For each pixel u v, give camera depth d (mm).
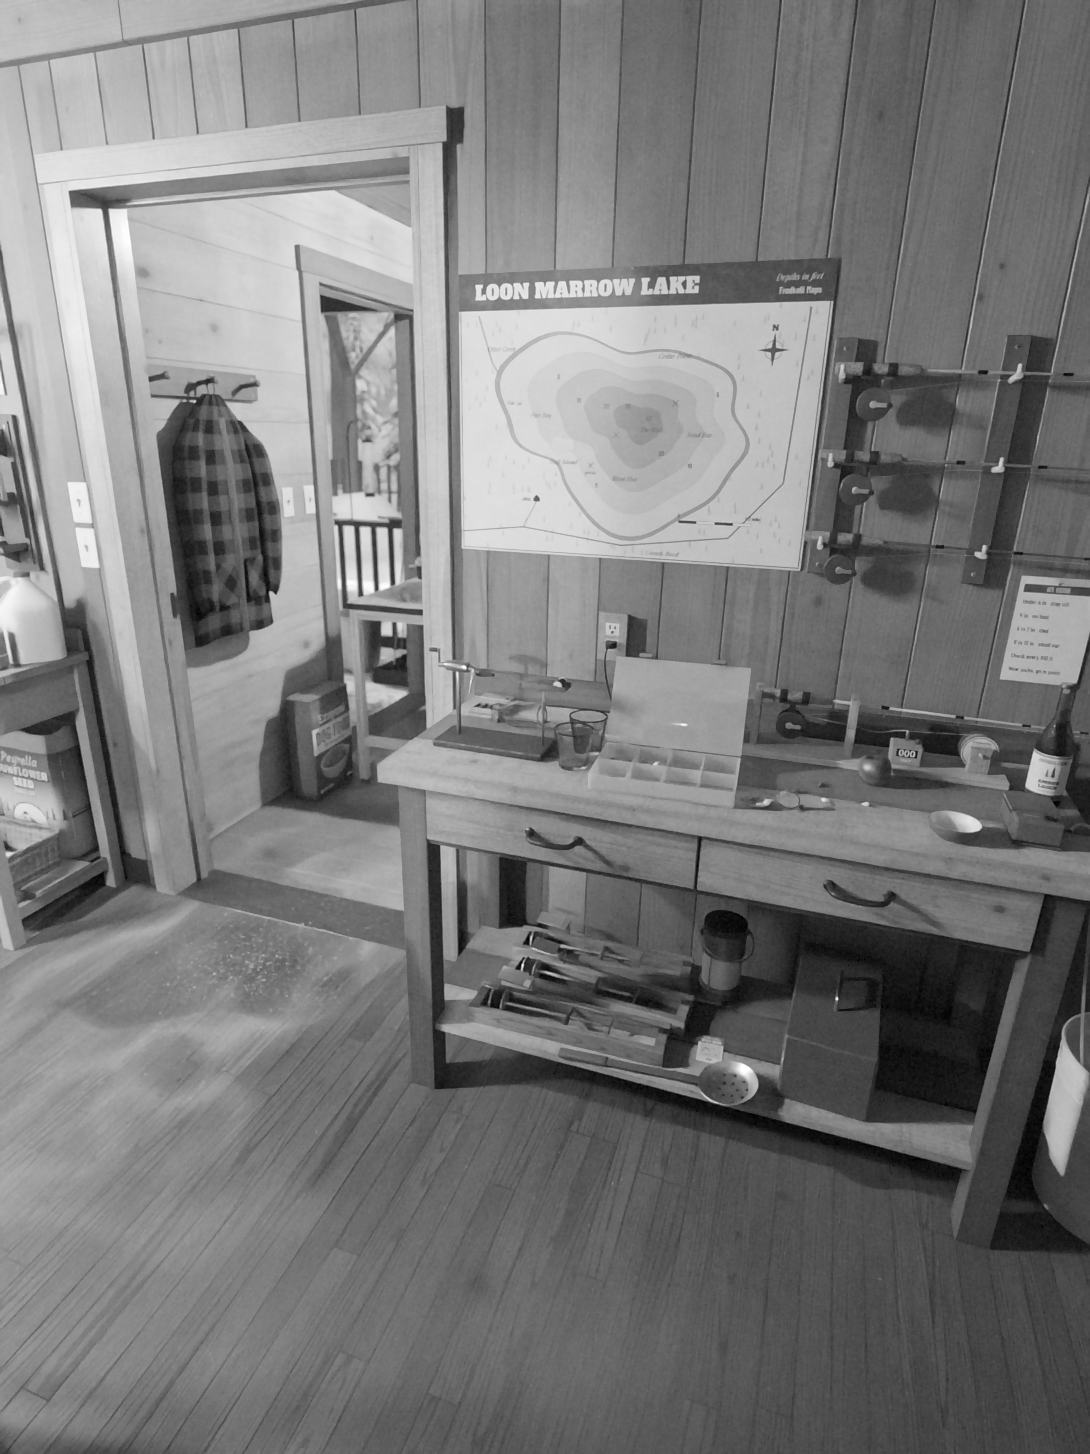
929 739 1767
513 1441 1268
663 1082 1727
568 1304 1470
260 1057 2035
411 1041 1920
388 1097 1921
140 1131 1814
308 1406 1309
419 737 1816
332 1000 2243
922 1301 1485
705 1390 1340
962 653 1711
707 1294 1491
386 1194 1676
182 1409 1300
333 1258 1544
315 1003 2230
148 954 2422
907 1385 1352
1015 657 1677
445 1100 1915
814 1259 1558
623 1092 1948
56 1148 1767
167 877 2714
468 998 1972
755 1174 1737
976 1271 1540
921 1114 1655
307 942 2493
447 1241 1581
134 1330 1413
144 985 2288
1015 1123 1479
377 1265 1533
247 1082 1956
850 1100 1629
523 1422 1292
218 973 2344
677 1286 1505
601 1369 1368
